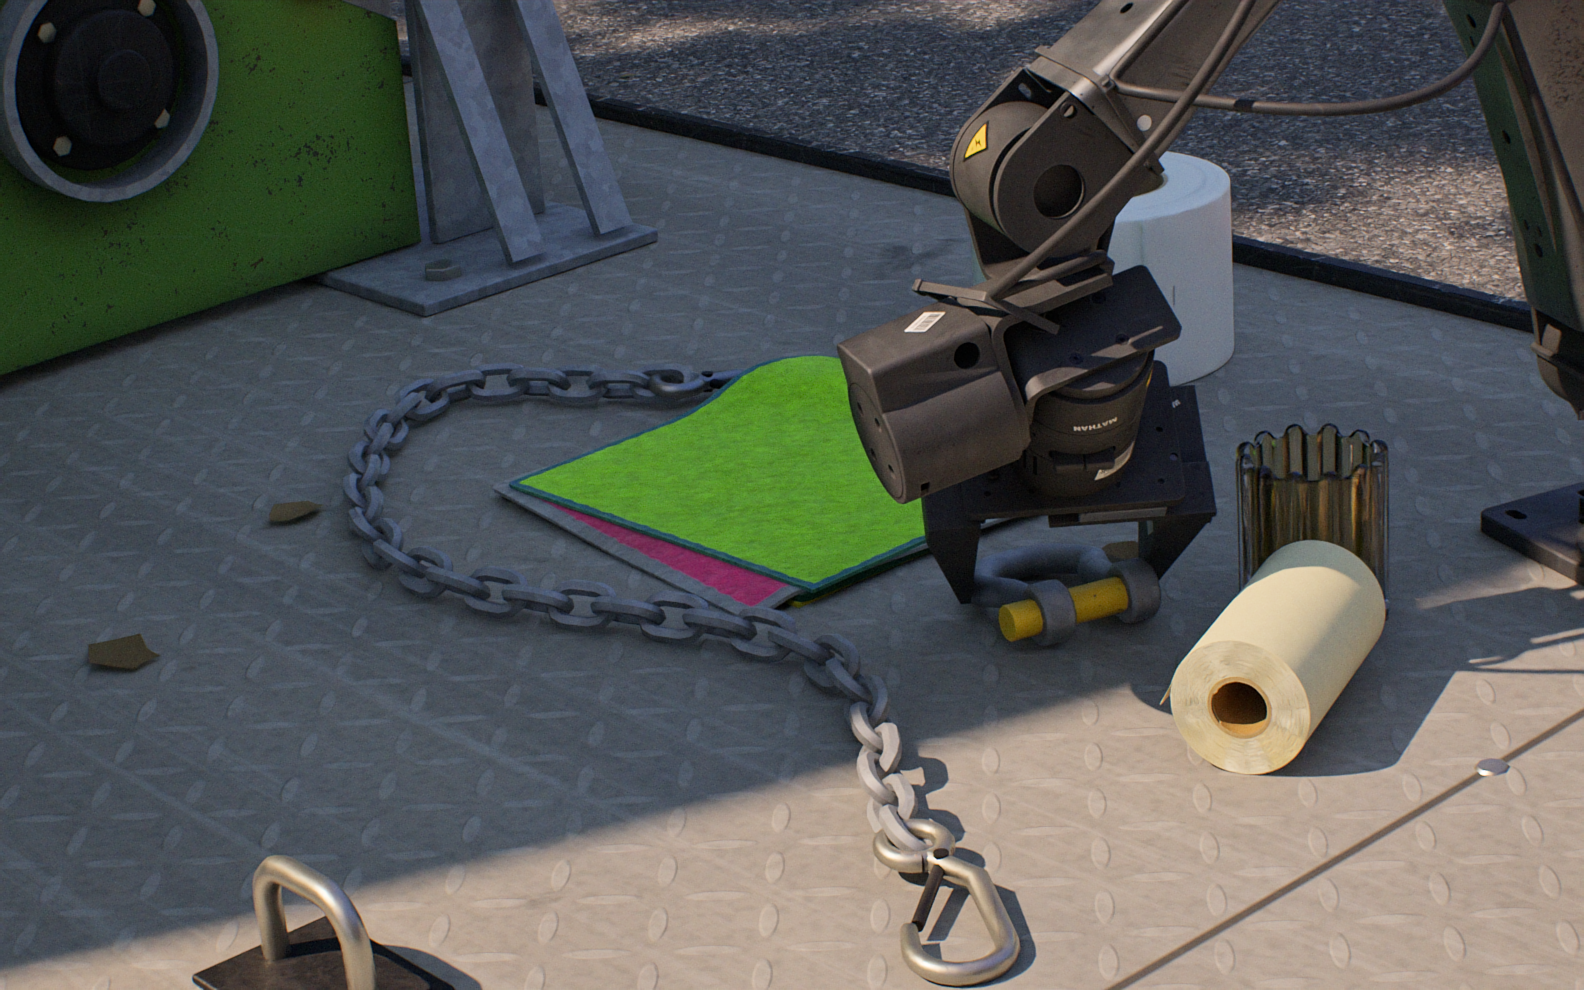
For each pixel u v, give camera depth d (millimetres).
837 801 1374
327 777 1430
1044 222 1333
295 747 1462
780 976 1236
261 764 1448
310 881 1220
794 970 1240
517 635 1566
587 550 1663
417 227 2173
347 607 1614
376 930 1293
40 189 1964
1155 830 1326
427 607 1607
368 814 1393
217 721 1495
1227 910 1258
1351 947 1222
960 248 2110
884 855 1294
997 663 1494
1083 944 1242
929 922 1268
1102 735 1414
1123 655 1492
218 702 1515
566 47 2159
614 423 1841
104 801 1421
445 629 1579
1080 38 1351
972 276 2051
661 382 1850
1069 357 1362
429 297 2063
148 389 1964
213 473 1813
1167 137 1337
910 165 2264
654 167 2356
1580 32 1389
